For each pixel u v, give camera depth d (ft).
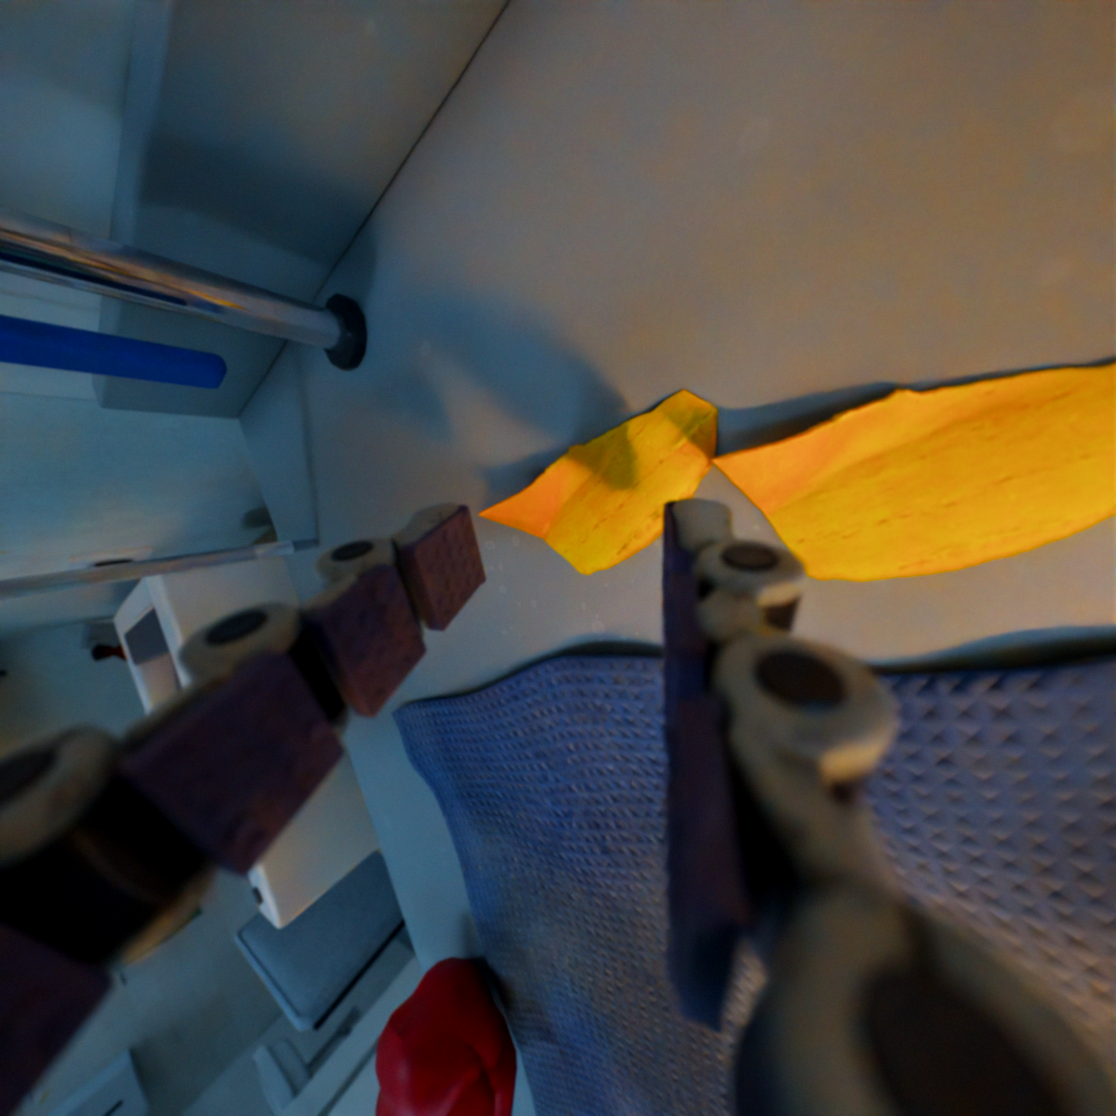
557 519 0.477
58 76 0.394
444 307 0.522
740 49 0.301
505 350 0.481
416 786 0.842
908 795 0.328
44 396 0.803
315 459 0.798
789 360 0.324
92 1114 5.986
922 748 0.314
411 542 0.261
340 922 2.868
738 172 0.317
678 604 0.167
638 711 0.456
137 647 1.509
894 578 0.315
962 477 0.272
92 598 2.765
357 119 0.447
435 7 0.378
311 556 0.900
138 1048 6.679
